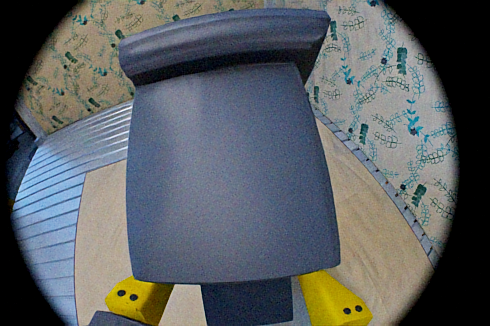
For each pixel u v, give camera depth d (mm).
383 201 344
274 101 70
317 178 61
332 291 74
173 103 74
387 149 362
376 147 396
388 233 293
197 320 226
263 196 62
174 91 76
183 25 59
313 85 564
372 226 309
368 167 413
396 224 302
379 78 316
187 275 57
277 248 57
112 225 334
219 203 62
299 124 67
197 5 498
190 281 57
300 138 65
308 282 94
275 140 66
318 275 90
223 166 65
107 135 543
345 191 370
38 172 447
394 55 250
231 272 56
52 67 420
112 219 343
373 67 319
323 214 58
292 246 57
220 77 76
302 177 62
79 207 360
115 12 403
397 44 229
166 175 67
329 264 54
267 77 73
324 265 54
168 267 58
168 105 74
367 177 391
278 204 60
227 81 75
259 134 67
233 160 66
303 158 63
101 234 319
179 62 69
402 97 275
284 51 68
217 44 64
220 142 68
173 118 72
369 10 244
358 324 53
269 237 58
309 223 58
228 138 68
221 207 62
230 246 59
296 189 61
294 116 68
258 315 130
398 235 285
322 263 54
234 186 63
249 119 69
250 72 75
